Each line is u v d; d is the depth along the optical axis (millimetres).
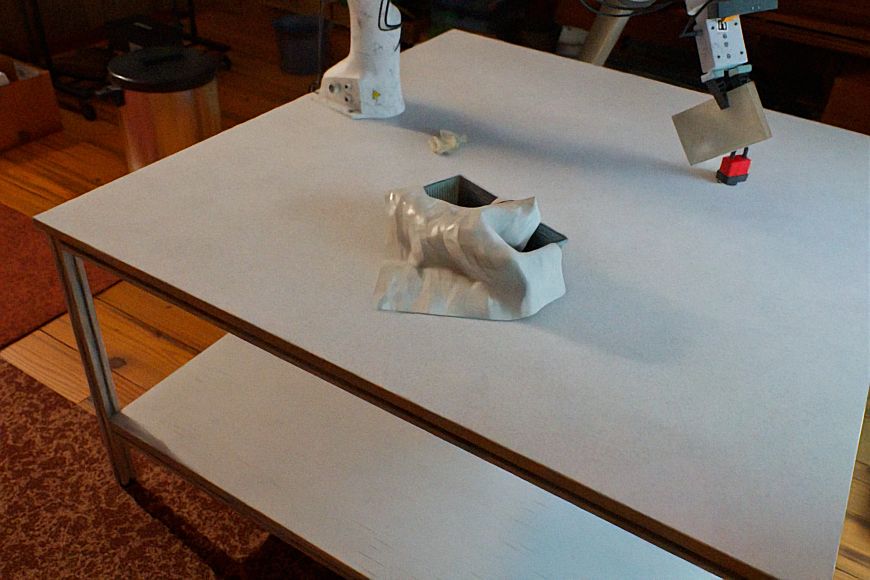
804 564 832
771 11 3411
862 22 3314
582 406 1009
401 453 1535
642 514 873
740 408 1029
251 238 1282
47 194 2691
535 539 1391
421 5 4743
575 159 1626
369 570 1314
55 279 2283
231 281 1178
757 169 1653
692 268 1307
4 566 1510
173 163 1478
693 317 1191
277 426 1569
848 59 3530
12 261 2341
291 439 1543
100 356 1476
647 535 900
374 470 1494
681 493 901
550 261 1172
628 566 1358
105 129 3145
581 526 1422
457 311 1150
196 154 1516
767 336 1165
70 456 1745
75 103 3333
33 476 1692
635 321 1171
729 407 1029
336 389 1671
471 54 2132
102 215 1306
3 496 1644
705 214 1469
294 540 1378
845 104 3298
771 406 1037
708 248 1366
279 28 3807
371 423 1596
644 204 1484
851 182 1635
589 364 1080
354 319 1124
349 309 1143
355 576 1323
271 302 1143
